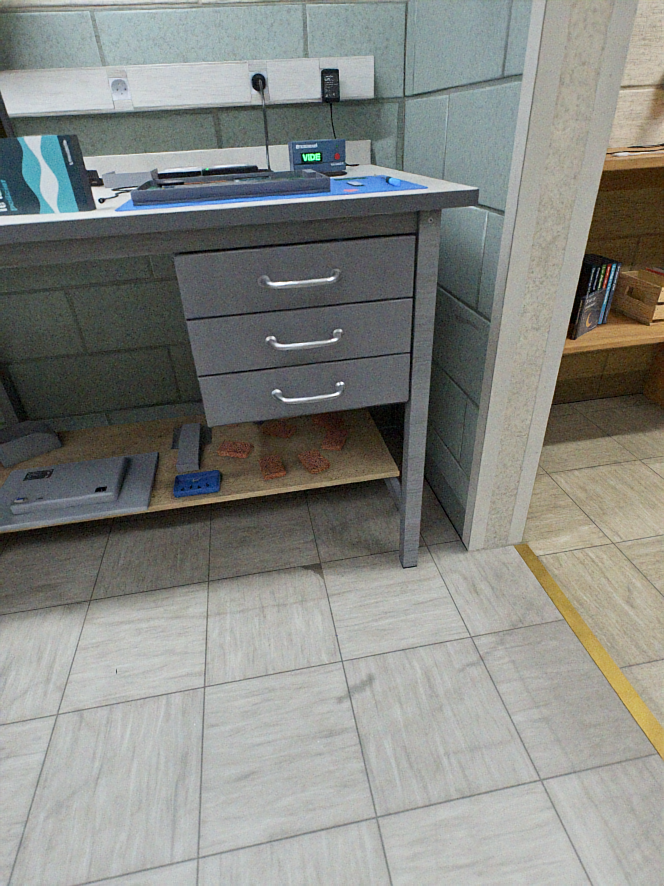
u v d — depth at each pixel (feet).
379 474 4.482
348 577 4.274
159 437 5.206
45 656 3.762
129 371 5.409
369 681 3.467
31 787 3.001
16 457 4.883
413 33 4.133
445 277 4.137
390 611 3.955
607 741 3.062
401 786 2.909
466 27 3.259
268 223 2.721
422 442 3.643
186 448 4.832
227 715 3.313
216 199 2.725
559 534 4.587
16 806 2.919
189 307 2.857
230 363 3.075
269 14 4.058
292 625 3.889
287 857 2.652
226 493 4.343
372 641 3.734
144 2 3.895
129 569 4.478
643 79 4.776
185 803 2.889
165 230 2.537
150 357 5.368
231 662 3.643
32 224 2.424
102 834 2.780
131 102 4.057
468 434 4.098
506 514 4.277
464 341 3.939
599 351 6.328
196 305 2.858
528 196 2.914
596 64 2.625
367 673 3.518
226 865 2.635
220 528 4.883
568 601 3.946
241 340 3.011
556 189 2.926
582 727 3.139
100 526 4.996
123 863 2.664
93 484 4.294
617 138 5.017
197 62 4.139
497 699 3.316
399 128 4.652
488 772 2.949
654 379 6.523
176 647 3.772
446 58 3.597
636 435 5.916
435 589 4.119
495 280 3.318
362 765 3.015
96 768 3.074
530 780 2.903
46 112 4.003
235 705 3.369
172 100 4.096
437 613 3.918
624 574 4.156
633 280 5.257
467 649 3.639
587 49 2.583
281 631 3.847
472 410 3.958
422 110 4.162
